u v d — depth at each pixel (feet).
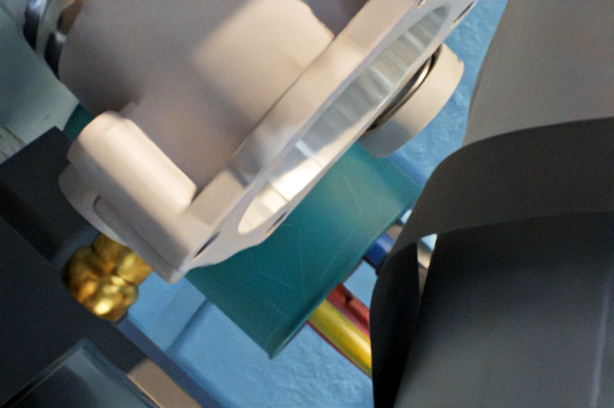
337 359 1.913
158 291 1.992
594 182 0.303
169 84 0.922
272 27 0.901
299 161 1.105
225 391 1.999
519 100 0.355
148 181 0.914
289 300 1.473
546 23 0.371
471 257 0.334
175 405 1.183
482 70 0.397
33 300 1.171
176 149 0.932
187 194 0.918
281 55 0.898
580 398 0.300
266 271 1.473
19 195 1.250
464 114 1.738
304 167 1.104
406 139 1.132
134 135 0.927
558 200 0.302
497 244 0.331
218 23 0.905
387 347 0.352
